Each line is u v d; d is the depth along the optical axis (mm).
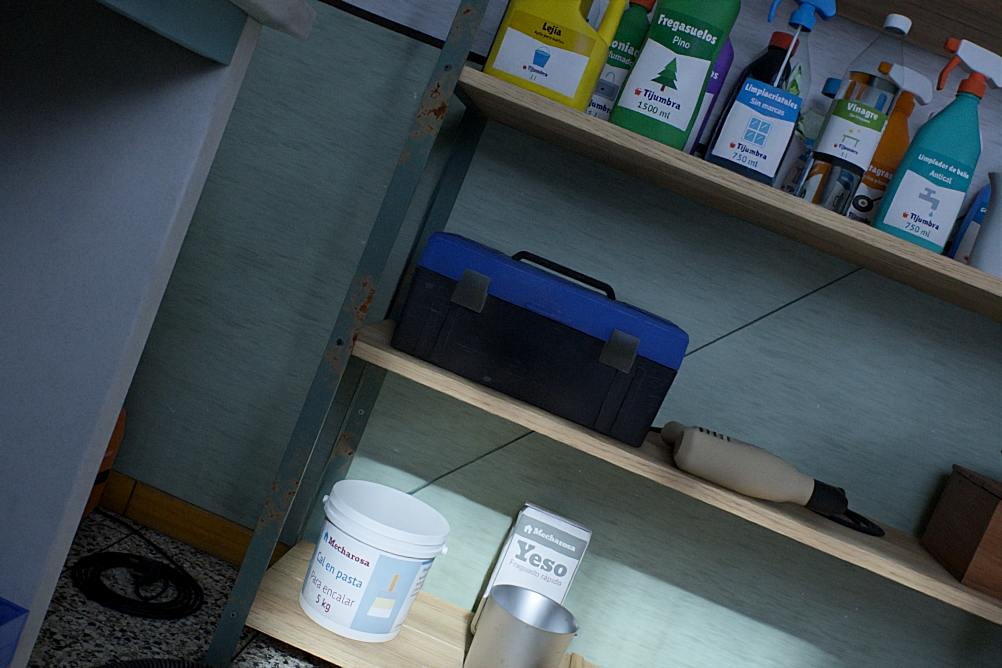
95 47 921
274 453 1802
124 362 946
